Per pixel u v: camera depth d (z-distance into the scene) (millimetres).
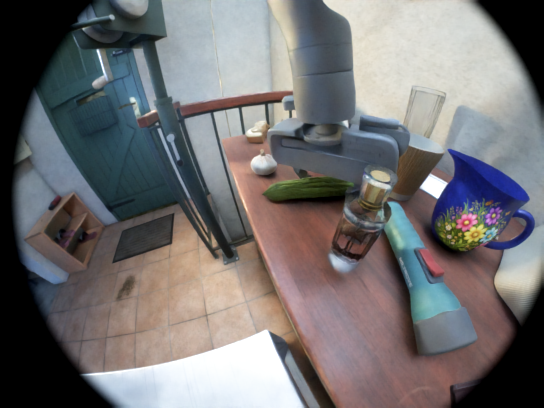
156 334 586
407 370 80
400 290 141
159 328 616
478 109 217
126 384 67
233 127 1330
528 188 153
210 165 1443
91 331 479
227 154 438
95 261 874
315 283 160
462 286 125
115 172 1022
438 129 328
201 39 808
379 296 140
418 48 279
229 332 653
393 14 278
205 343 596
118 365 398
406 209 241
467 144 268
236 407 75
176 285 835
